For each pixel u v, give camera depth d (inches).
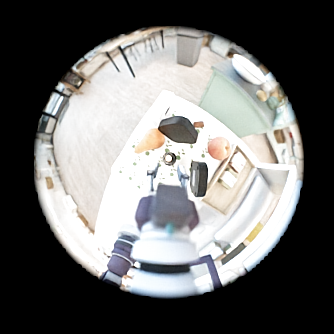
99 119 41.60
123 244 7.77
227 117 17.50
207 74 36.31
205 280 3.73
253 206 9.38
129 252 7.11
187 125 6.49
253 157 10.35
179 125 6.48
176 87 38.16
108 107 40.99
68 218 33.72
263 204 9.16
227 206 10.66
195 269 7.86
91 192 43.56
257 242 3.38
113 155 41.35
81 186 44.34
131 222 11.96
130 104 40.02
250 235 16.11
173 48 36.22
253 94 7.60
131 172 11.57
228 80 8.60
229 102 13.27
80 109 43.15
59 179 45.93
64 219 29.09
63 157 46.08
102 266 23.41
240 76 7.43
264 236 3.16
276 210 3.58
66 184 46.70
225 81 9.60
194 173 8.87
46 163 34.16
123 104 40.29
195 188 8.12
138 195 11.67
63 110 46.05
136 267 12.36
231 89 10.16
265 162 35.61
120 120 40.60
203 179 7.16
